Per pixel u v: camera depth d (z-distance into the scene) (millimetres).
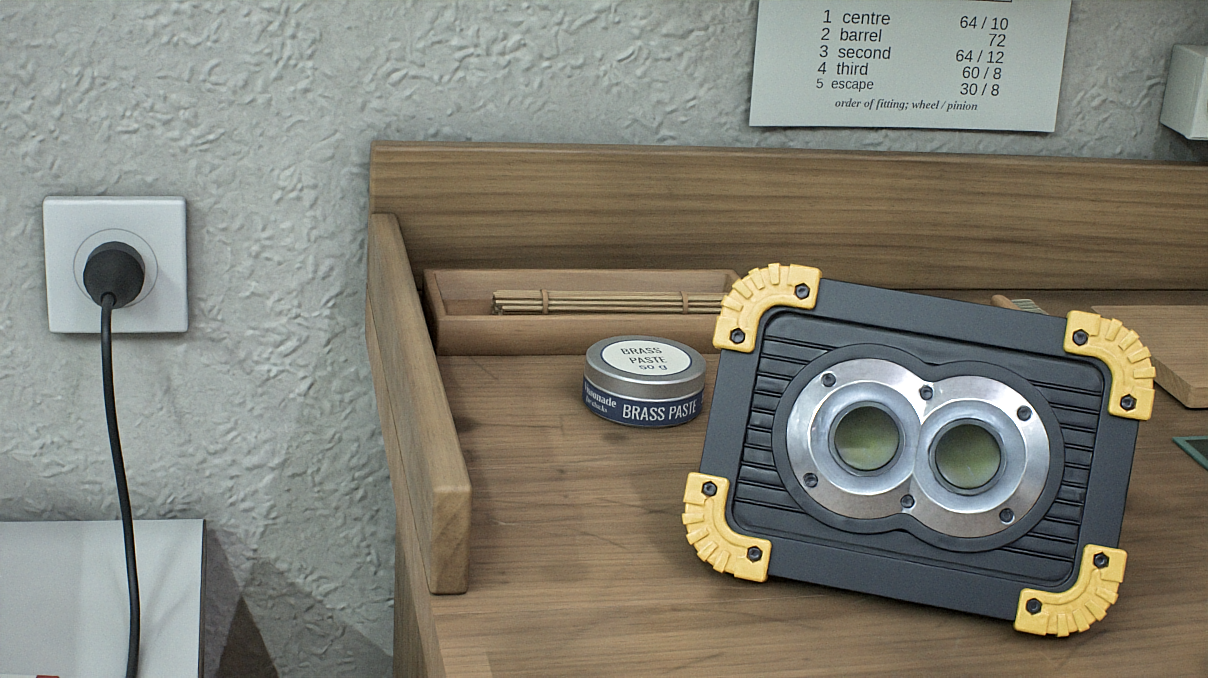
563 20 924
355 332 971
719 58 953
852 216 985
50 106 877
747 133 976
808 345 658
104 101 883
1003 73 993
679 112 961
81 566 917
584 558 665
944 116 996
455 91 926
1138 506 750
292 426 986
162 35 876
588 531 687
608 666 591
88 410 952
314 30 894
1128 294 1045
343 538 1024
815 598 649
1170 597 669
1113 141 1034
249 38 888
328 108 914
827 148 992
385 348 815
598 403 794
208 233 927
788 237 981
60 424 952
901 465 645
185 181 912
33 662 821
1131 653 625
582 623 618
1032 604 626
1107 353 628
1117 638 635
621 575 655
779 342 662
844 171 972
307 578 1030
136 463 973
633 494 723
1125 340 627
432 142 919
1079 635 636
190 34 879
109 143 893
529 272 926
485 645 597
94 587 898
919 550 641
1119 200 1022
